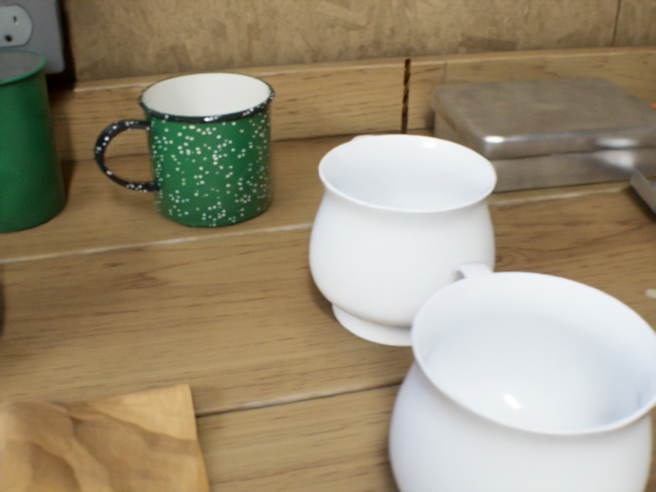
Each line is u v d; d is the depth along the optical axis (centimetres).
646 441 25.2
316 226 39.2
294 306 42.6
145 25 57.6
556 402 32.3
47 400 35.6
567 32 66.6
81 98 56.8
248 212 50.6
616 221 51.3
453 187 42.0
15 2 49.3
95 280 44.7
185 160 47.5
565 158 54.4
